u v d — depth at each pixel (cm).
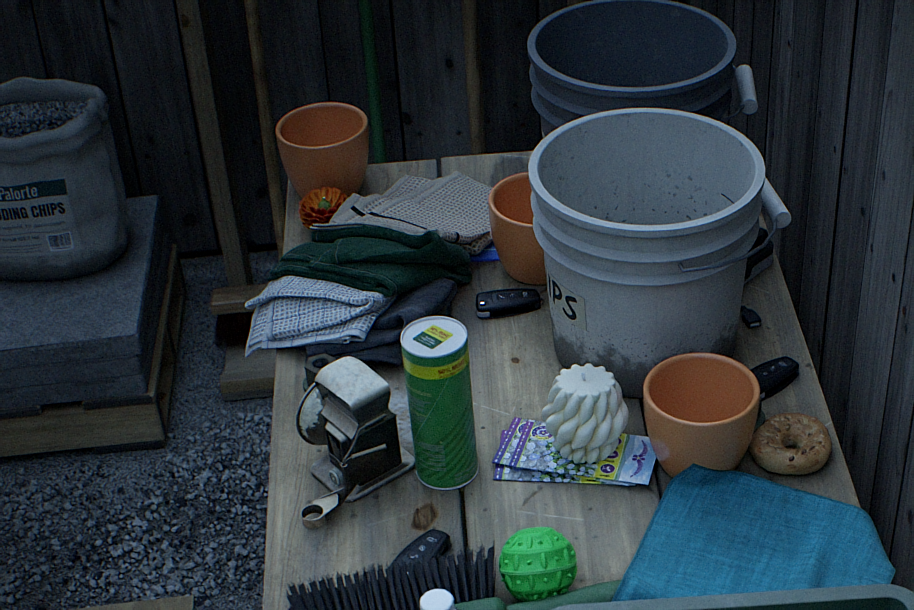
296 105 304.8
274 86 300.9
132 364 277.3
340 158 197.8
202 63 280.1
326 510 161.9
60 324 276.2
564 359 180.0
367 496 166.4
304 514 162.7
